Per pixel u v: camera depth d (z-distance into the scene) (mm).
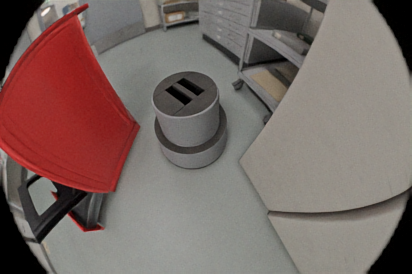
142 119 901
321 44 129
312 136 240
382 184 61
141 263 442
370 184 94
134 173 716
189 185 697
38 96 143
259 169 553
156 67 1211
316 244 235
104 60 1455
